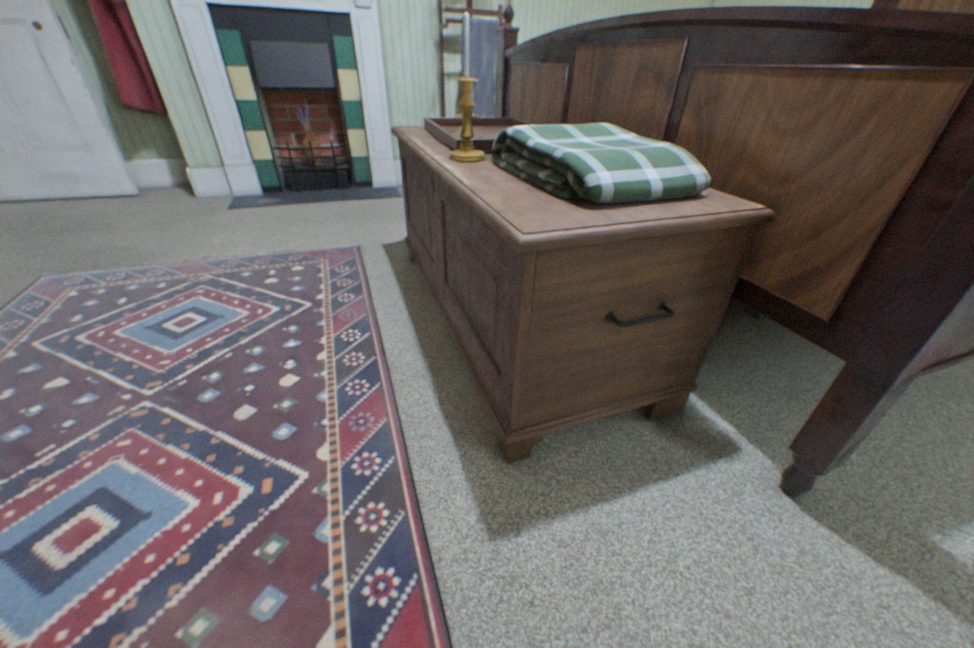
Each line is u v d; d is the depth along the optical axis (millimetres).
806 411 965
